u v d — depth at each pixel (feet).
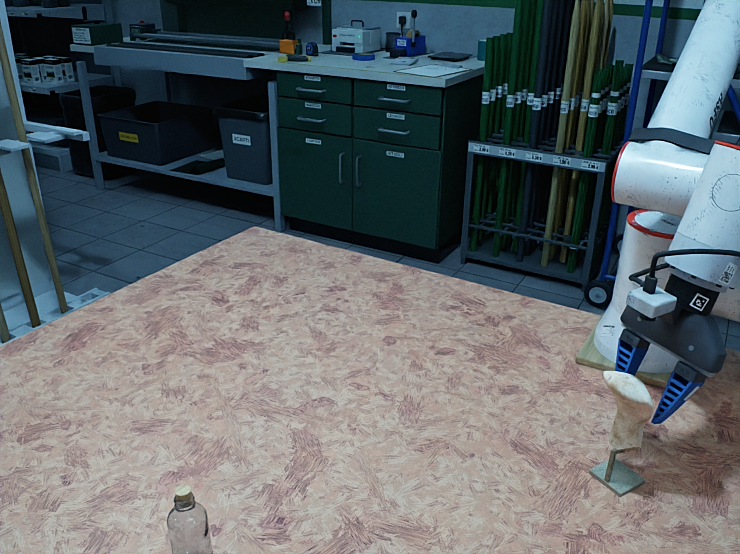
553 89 9.852
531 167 9.817
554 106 10.272
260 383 3.221
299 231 12.030
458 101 9.977
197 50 11.659
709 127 2.750
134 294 4.036
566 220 10.193
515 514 2.478
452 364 3.393
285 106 10.875
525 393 3.173
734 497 2.553
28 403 3.041
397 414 3.018
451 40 11.626
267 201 13.467
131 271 10.456
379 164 10.421
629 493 2.577
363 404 3.083
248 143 11.793
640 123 10.616
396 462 2.731
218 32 13.998
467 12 11.303
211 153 13.862
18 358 3.378
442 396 3.146
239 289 4.115
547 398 3.139
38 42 16.697
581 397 3.147
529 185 9.936
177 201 13.418
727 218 2.181
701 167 2.531
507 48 10.209
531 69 9.595
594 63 9.380
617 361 2.570
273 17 12.196
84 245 11.359
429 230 10.427
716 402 3.115
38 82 14.787
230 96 14.482
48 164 15.292
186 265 4.420
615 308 3.353
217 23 12.863
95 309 3.860
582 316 3.860
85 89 13.112
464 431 2.915
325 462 2.725
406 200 10.427
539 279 10.383
